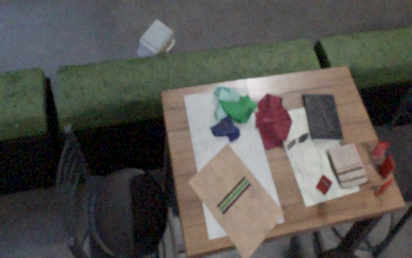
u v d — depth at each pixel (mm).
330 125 2151
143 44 2963
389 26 4201
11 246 2722
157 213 2133
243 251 1807
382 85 3129
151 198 2166
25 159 2637
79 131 2594
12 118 2433
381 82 3103
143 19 3799
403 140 3557
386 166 2044
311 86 2283
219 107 2097
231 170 1973
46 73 3384
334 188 2004
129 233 2065
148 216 2118
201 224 1833
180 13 3897
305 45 2983
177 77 2695
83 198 2937
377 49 3062
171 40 3073
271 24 3991
